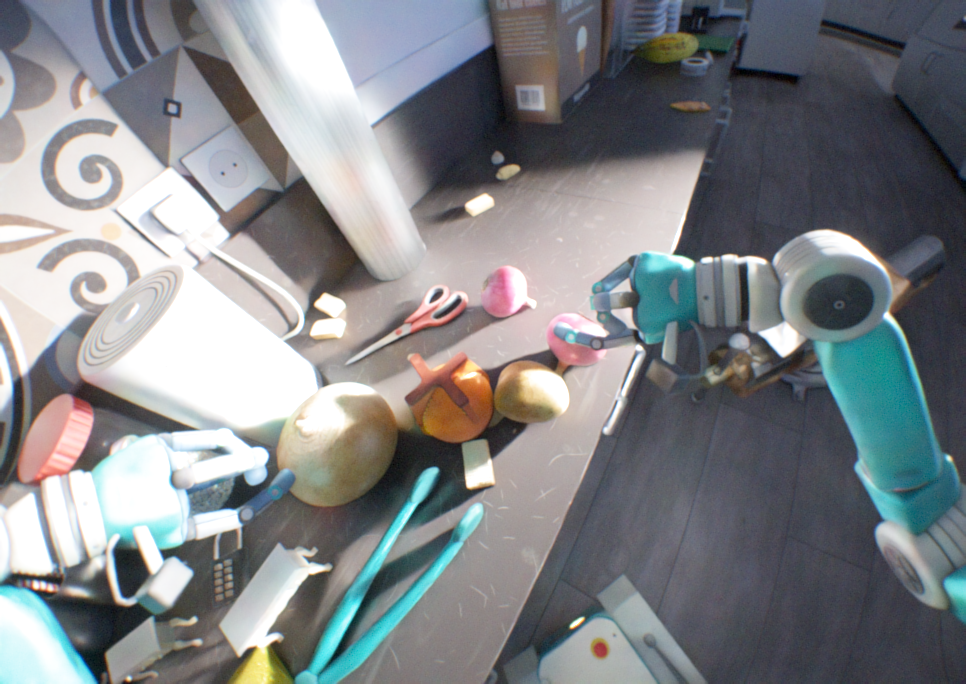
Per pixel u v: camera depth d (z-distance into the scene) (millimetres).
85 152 272
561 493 326
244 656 289
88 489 167
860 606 724
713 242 1623
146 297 284
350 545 338
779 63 2413
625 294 264
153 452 198
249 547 356
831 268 179
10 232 233
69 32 204
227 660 288
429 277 555
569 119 793
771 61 2439
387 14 492
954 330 1056
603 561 985
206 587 336
